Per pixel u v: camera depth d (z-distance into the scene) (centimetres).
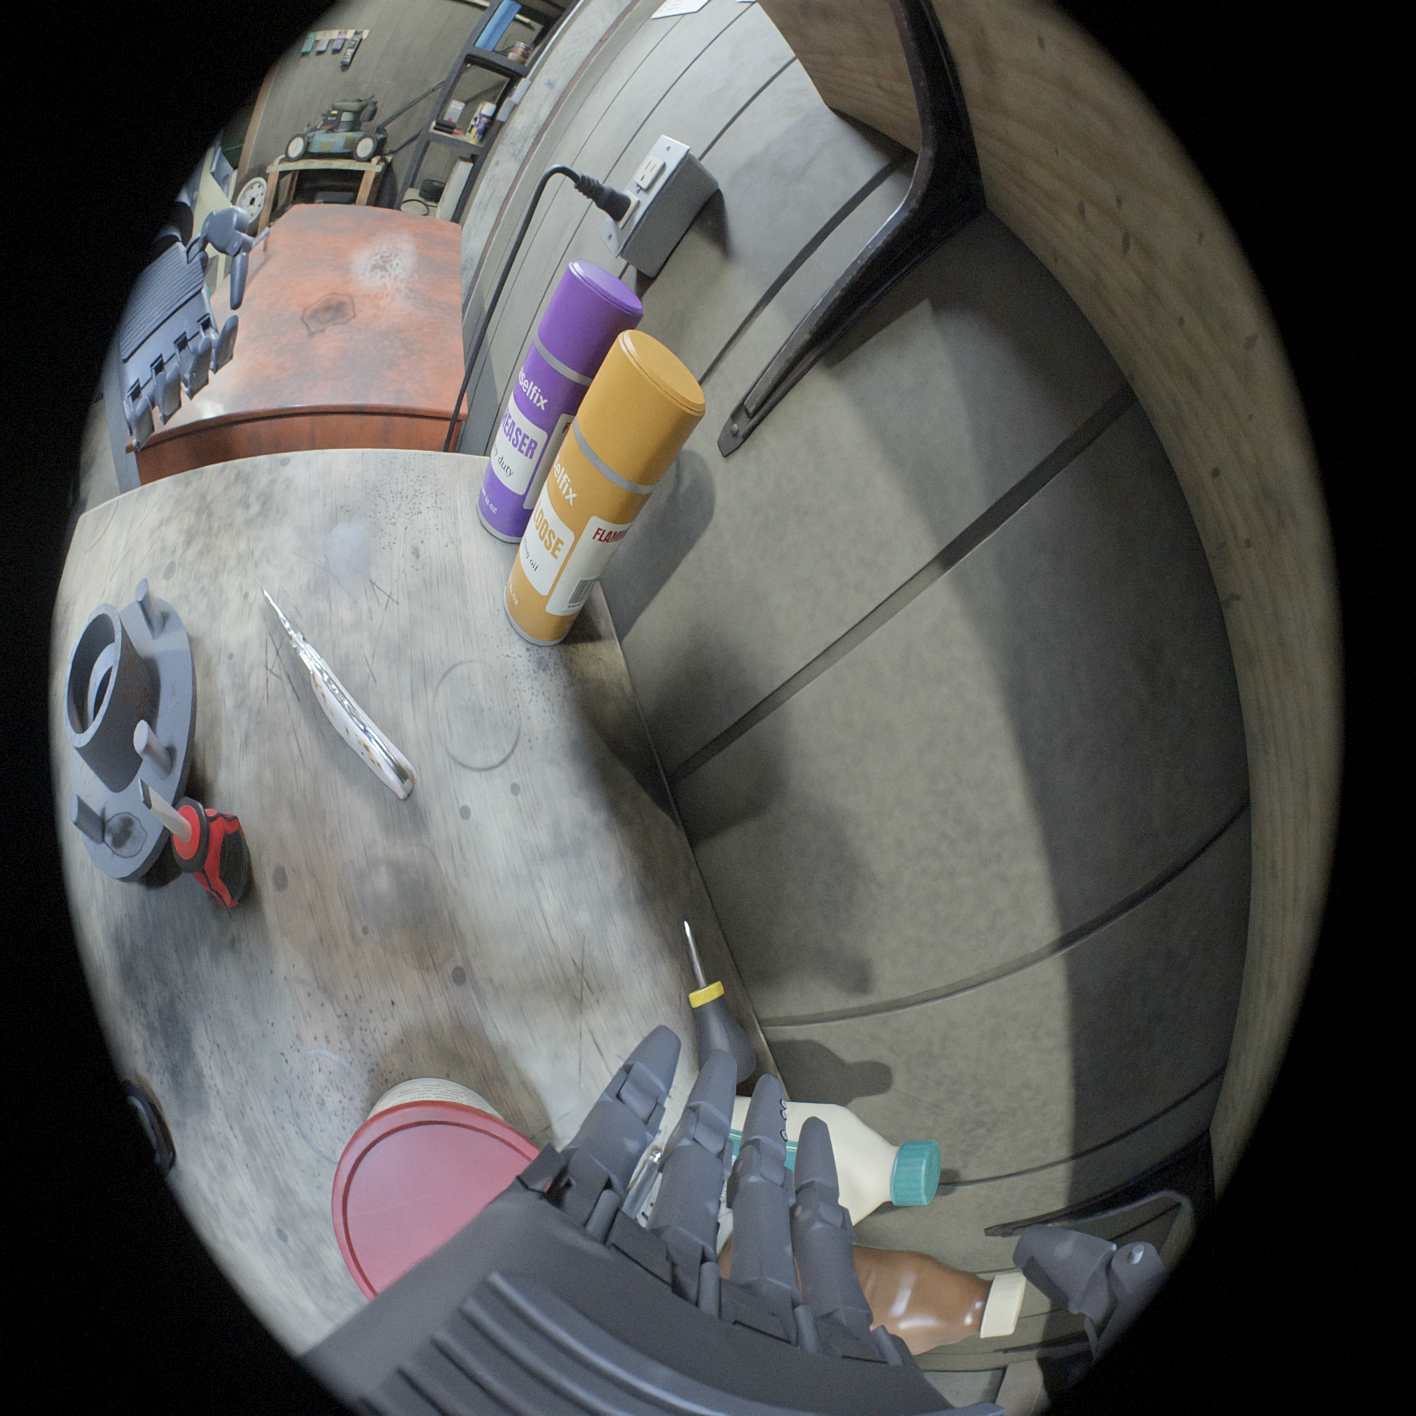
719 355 25.7
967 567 16.9
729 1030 23.6
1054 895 14.3
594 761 29.3
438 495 26.9
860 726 22.3
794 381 21.7
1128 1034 8.8
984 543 16.1
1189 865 7.2
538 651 29.3
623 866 27.5
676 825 32.5
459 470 29.3
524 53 48.9
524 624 27.6
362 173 79.9
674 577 31.2
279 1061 6.9
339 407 23.2
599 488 20.4
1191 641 7.4
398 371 29.7
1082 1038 11.6
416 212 93.0
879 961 22.4
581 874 25.0
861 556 21.0
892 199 14.1
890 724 21.0
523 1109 15.8
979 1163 15.6
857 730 22.5
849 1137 14.7
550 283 42.2
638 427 18.1
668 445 19.5
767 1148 7.4
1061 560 13.1
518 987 19.1
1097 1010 11.1
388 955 14.5
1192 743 7.6
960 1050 18.1
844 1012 25.0
